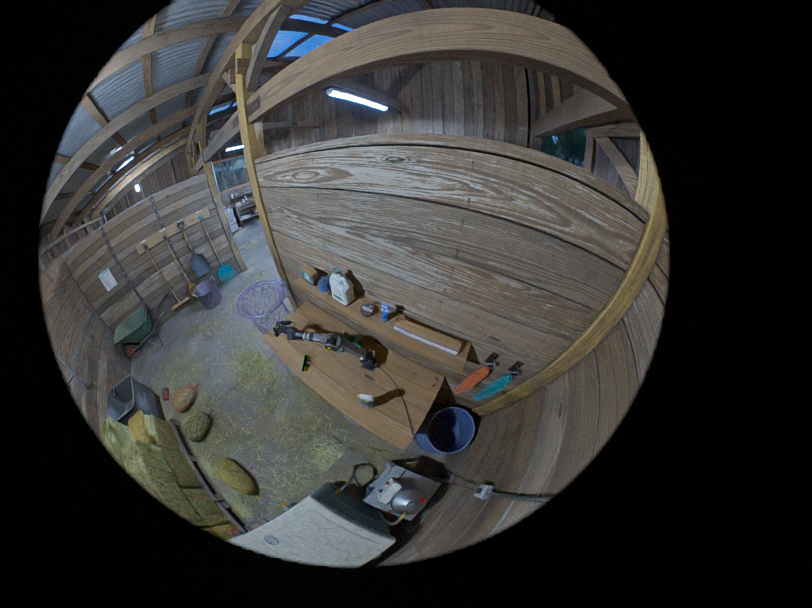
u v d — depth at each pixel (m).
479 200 0.452
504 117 1.704
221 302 2.798
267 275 3.462
